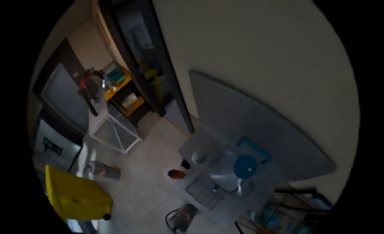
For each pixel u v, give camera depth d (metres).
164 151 1.583
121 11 1.180
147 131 1.834
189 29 0.191
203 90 0.325
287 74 0.118
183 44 0.246
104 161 1.587
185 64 0.314
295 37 0.064
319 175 0.107
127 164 1.521
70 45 0.706
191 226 0.887
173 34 0.235
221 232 0.766
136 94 1.898
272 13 0.062
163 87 2.445
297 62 0.089
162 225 0.909
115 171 1.338
